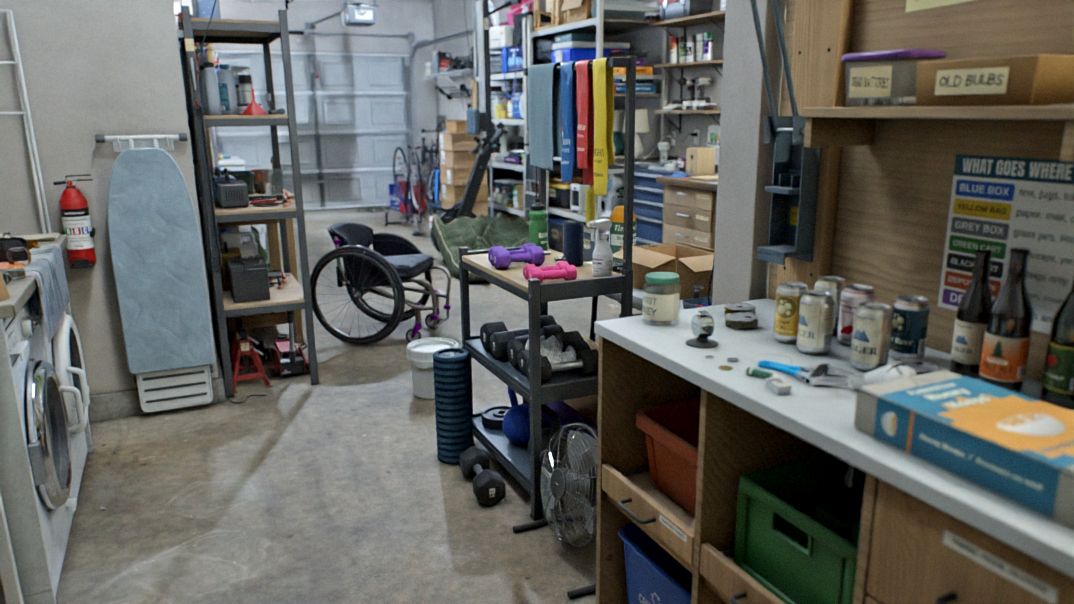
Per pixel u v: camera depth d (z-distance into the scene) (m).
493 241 6.957
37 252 2.695
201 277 3.577
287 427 3.544
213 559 2.505
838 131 1.629
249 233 4.435
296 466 3.155
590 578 2.385
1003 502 0.981
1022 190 1.396
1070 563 0.870
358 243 4.995
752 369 1.448
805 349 1.568
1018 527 0.924
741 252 2.057
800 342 1.576
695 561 1.580
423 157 8.691
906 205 1.623
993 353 1.327
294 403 3.833
